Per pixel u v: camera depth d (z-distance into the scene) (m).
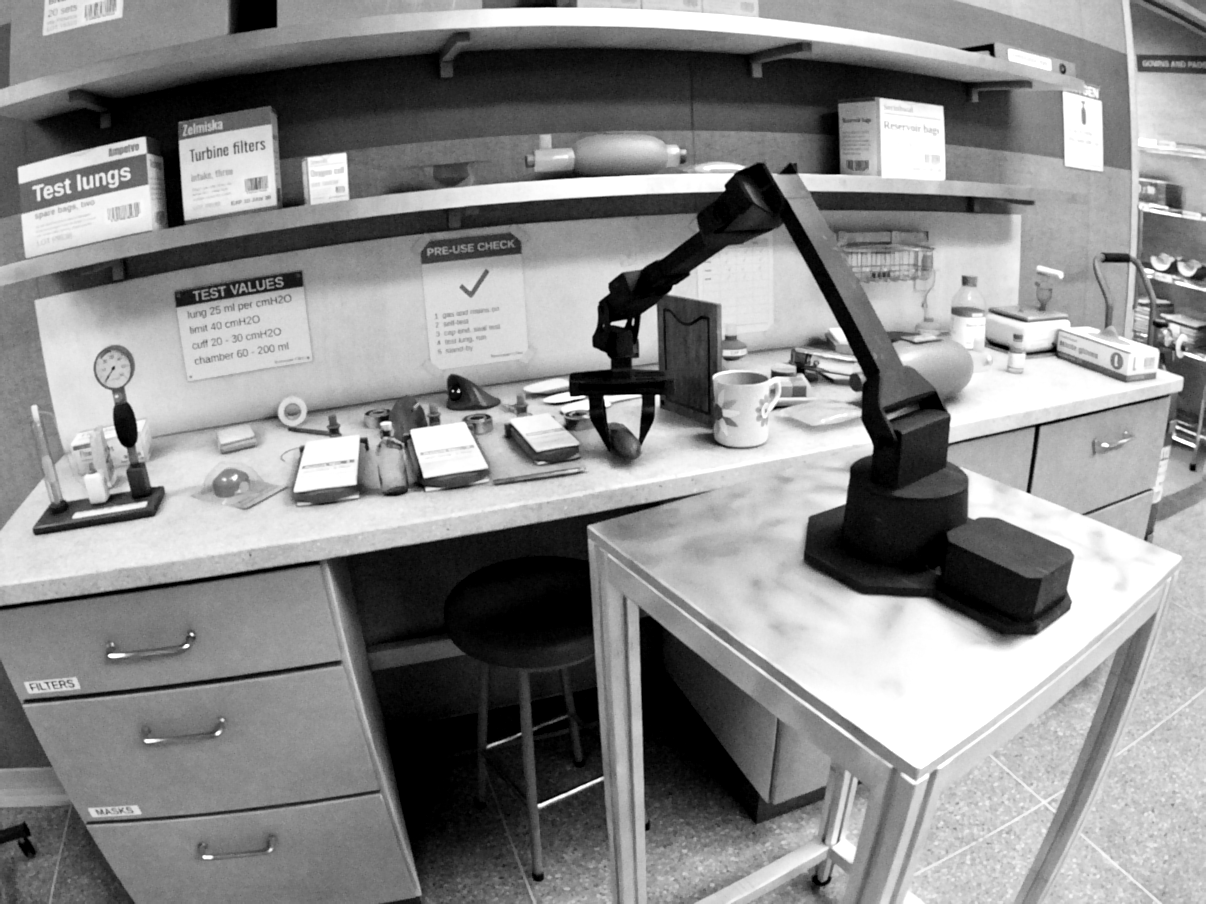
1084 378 1.503
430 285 1.493
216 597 0.951
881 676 0.581
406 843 1.268
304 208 1.127
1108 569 0.691
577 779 1.730
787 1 1.540
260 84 1.261
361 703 1.094
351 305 1.454
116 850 1.003
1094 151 1.972
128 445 1.025
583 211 1.555
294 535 0.959
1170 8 2.000
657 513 0.895
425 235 1.459
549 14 1.150
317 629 1.014
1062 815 0.829
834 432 1.240
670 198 1.605
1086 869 1.248
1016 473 1.384
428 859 1.482
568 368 1.643
